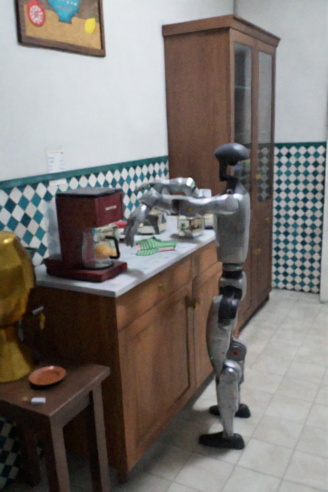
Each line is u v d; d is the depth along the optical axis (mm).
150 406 1941
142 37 2523
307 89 3531
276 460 1996
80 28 2060
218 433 2112
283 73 3584
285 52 3539
